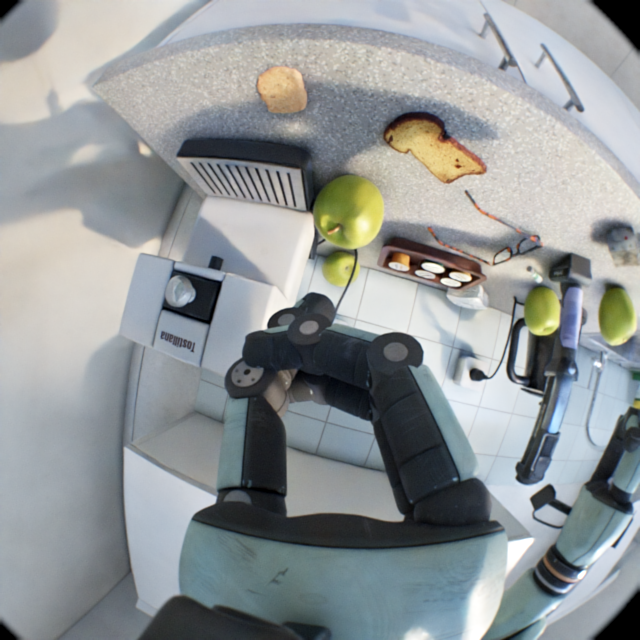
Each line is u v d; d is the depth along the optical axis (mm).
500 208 253
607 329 235
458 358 674
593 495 81
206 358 284
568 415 600
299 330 121
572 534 80
